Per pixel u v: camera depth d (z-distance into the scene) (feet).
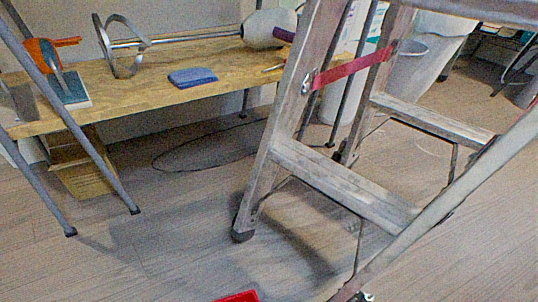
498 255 2.371
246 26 2.284
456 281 2.200
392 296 2.106
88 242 2.388
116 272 2.201
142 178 2.947
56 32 2.324
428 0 0.904
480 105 4.169
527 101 4.017
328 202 2.758
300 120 3.791
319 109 3.743
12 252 2.308
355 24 3.368
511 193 2.891
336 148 3.370
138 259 2.284
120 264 2.250
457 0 0.852
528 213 2.705
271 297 2.084
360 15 3.298
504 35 4.581
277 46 2.570
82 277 2.167
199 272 2.213
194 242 2.407
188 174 3.003
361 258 2.328
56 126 1.751
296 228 2.530
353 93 3.273
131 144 3.352
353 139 2.469
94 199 2.730
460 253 2.378
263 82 2.259
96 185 2.644
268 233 2.486
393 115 2.085
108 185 2.705
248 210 2.002
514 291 2.151
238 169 3.074
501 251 2.400
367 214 1.317
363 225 1.448
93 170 2.498
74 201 2.707
